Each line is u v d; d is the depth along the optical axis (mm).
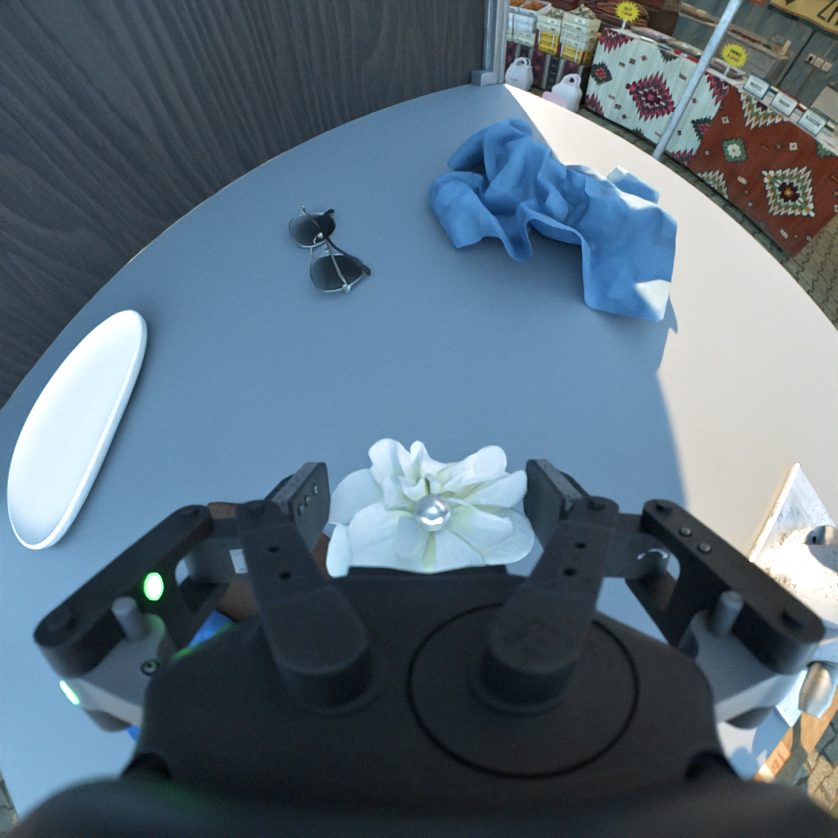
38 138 159
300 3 216
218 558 79
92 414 265
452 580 61
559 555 57
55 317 306
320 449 252
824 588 130
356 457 249
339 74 331
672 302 279
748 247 307
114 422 251
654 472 232
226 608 214
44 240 233
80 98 162
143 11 140
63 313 313
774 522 198
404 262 302
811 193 1041
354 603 55
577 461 239
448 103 419
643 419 245
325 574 220
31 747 152
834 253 1502
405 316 283
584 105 2033
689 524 68
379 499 131
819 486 208
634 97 1586
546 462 121
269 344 283
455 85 444
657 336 268
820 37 1254
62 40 117
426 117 402
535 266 295
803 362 251
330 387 267
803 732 489
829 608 121
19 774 138
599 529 64
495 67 414
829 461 214
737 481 222
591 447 241
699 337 266
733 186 1461
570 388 256
